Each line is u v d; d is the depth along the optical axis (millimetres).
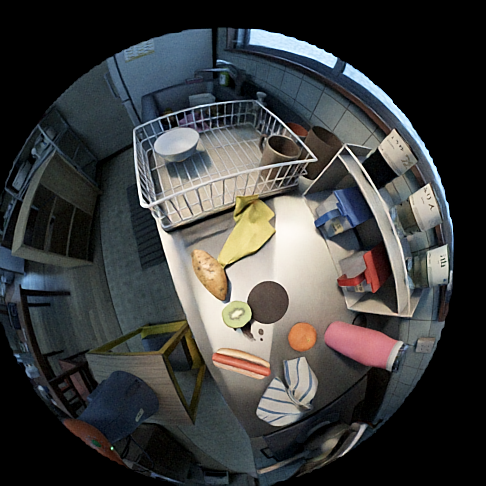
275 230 323
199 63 390
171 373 415
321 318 296
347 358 273
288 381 251
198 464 635
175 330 896
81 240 1095
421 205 72
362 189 171
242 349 286
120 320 1034
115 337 1005
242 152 367
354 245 322
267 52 174
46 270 1086
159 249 1131
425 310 110
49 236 1165
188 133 304
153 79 417
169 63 326
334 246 320
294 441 212
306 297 305
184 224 320
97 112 654
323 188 330
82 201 992
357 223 232
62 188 703
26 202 369
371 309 220
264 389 267
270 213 330
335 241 322
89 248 1137
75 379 521
